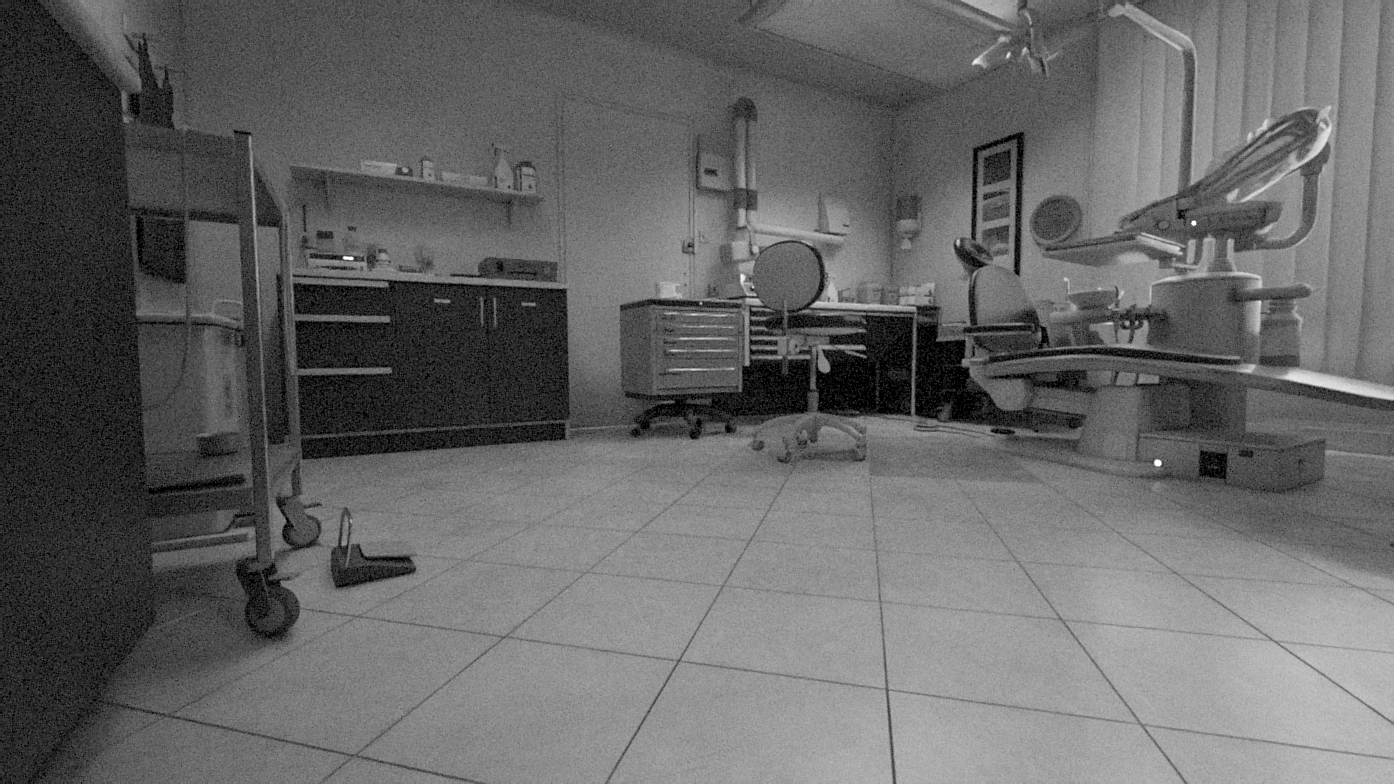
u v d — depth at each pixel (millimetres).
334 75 2992
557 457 2706
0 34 521
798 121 4445
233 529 1594
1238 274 2544
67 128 636
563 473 2332
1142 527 1554
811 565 1290
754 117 4021
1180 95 3145
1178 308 2652
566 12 3437
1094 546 1404
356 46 3032
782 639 954
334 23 2980
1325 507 1741
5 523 499
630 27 3598
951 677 838
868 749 687
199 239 2764
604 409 3798
